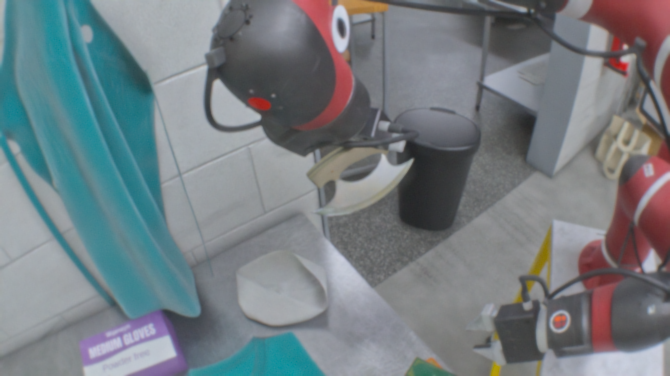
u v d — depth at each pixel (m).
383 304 0.757
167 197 0.735
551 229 0.922
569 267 0.803
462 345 1.423
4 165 0.466
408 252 1.823
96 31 0.481
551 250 0.865
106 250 0.575
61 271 0.641
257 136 0.795
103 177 0.474
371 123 0.417
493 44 3.842
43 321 0.653
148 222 0.629
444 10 0.349
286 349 0.629
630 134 2.086
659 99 0.528
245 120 0.757
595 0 0.280
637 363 0.564
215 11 0.596
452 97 2.929
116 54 0.512
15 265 0.553
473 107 2.807
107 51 0.505
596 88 1.980
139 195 0.601
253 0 0.256
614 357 0.595
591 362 0.603
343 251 1.852
